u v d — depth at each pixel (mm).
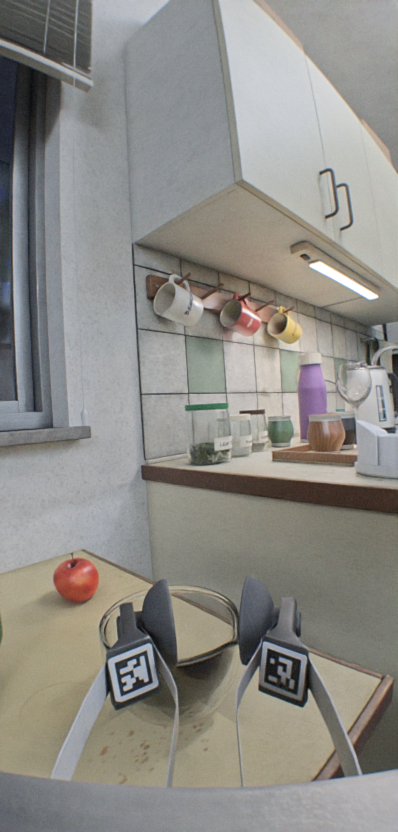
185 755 253
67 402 730
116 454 804
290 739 260
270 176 677
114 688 129
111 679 129
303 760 238
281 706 297
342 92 1704
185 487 758
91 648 402
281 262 1007
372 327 1993
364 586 499
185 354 946
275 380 1237
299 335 1188
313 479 556
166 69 727
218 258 963
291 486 567
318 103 891
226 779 229
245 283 1141
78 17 656
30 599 525
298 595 578
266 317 1182
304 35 1354
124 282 831
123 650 134
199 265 995
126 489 819
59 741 269
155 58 751
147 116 782
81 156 756
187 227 783
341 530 522
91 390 766
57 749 260
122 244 830
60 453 714
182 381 936
